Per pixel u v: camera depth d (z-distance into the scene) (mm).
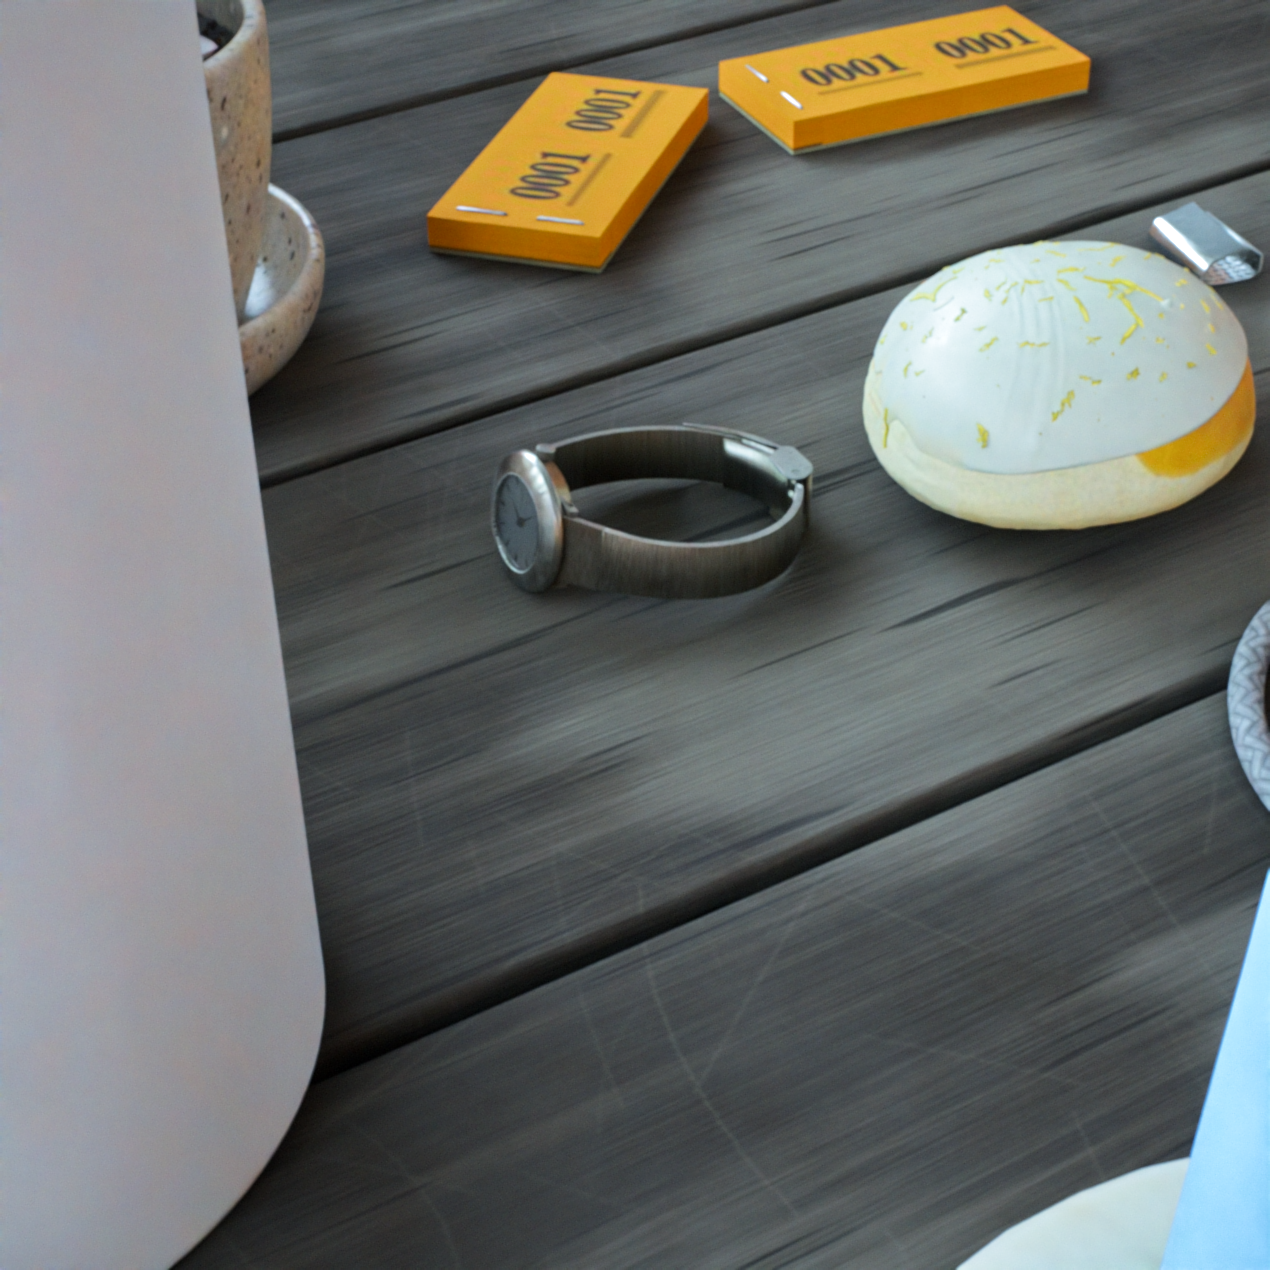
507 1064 416
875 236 674
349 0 832
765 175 708
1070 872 453
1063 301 531
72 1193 354
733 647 514
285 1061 395
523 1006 428
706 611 526
